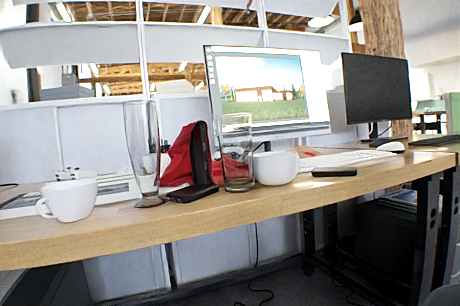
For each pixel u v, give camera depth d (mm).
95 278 1079
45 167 980
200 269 1239
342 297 1124
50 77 6158
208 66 962
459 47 5273
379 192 1718
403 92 1395
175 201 454
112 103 1086
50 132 983
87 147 1056
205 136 545
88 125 1054
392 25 1983
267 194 454
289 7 1945
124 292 1127
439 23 6290
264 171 494
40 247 313
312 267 1349
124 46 1473
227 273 1292
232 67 997
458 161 685
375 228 1173
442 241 776
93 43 1390
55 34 1262
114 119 1092
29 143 954
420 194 700
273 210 442
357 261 1185
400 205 1118
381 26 2025
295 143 1439
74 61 1447
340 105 1526
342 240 1430
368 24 2147
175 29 1479
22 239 309
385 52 2043
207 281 1160
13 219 410
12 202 546
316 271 1386
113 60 1533
